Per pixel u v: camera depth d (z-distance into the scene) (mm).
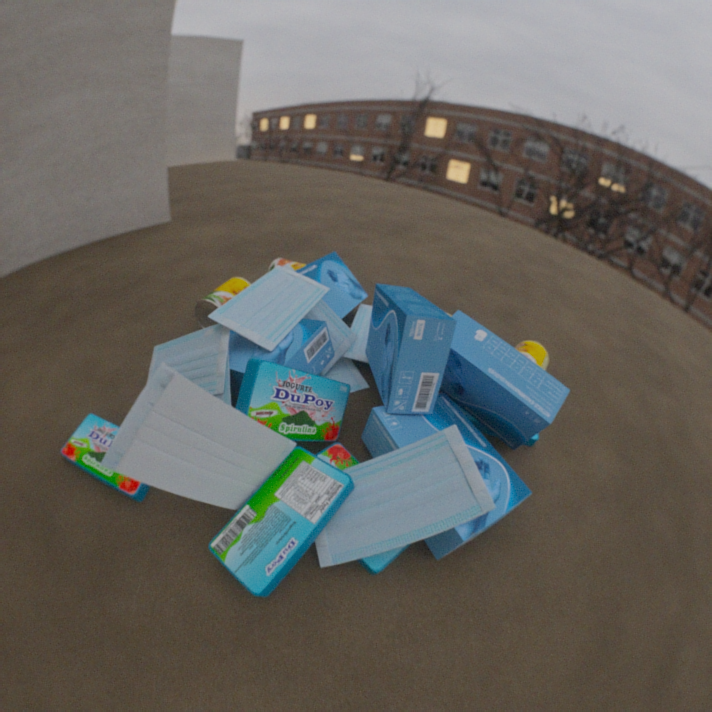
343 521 260
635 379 581
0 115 325
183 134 4300
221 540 233
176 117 3986
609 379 565
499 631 188
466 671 156
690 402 525
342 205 1591
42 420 292
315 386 330
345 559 236
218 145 4944
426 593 229
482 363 331
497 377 318
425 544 275
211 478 236
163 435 197
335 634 190
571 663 138
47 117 485
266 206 1415
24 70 292
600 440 410
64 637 100
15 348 384
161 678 114
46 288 587
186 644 152
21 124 417
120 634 134
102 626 132
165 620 165
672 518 262
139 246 863
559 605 201
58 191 683
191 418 213
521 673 144
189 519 259
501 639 181
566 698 103
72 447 264
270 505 259
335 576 240
